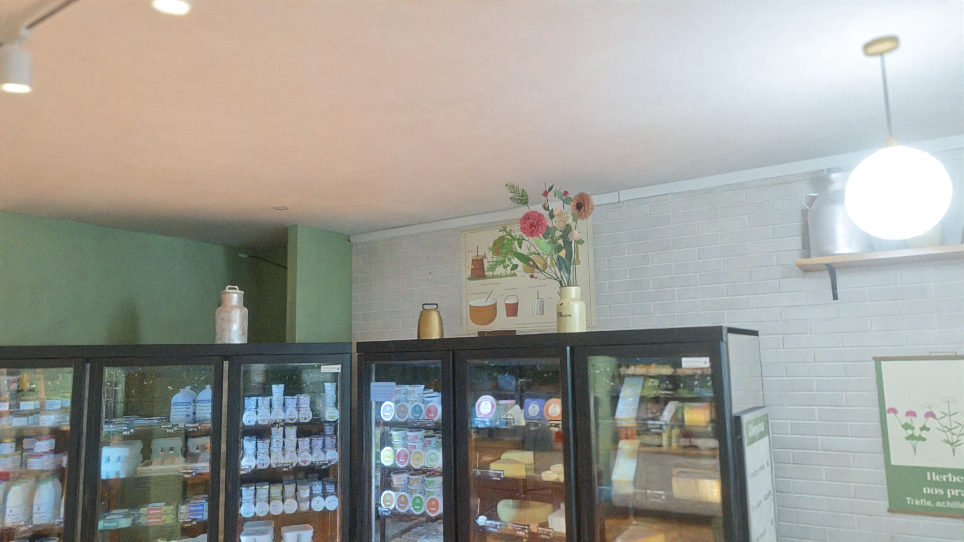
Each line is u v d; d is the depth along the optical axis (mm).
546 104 2399
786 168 3184
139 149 2799
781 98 2389
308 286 4362
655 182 3494
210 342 4860
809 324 3087
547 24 1828
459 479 3120
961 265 2794
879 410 2897
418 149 2875
